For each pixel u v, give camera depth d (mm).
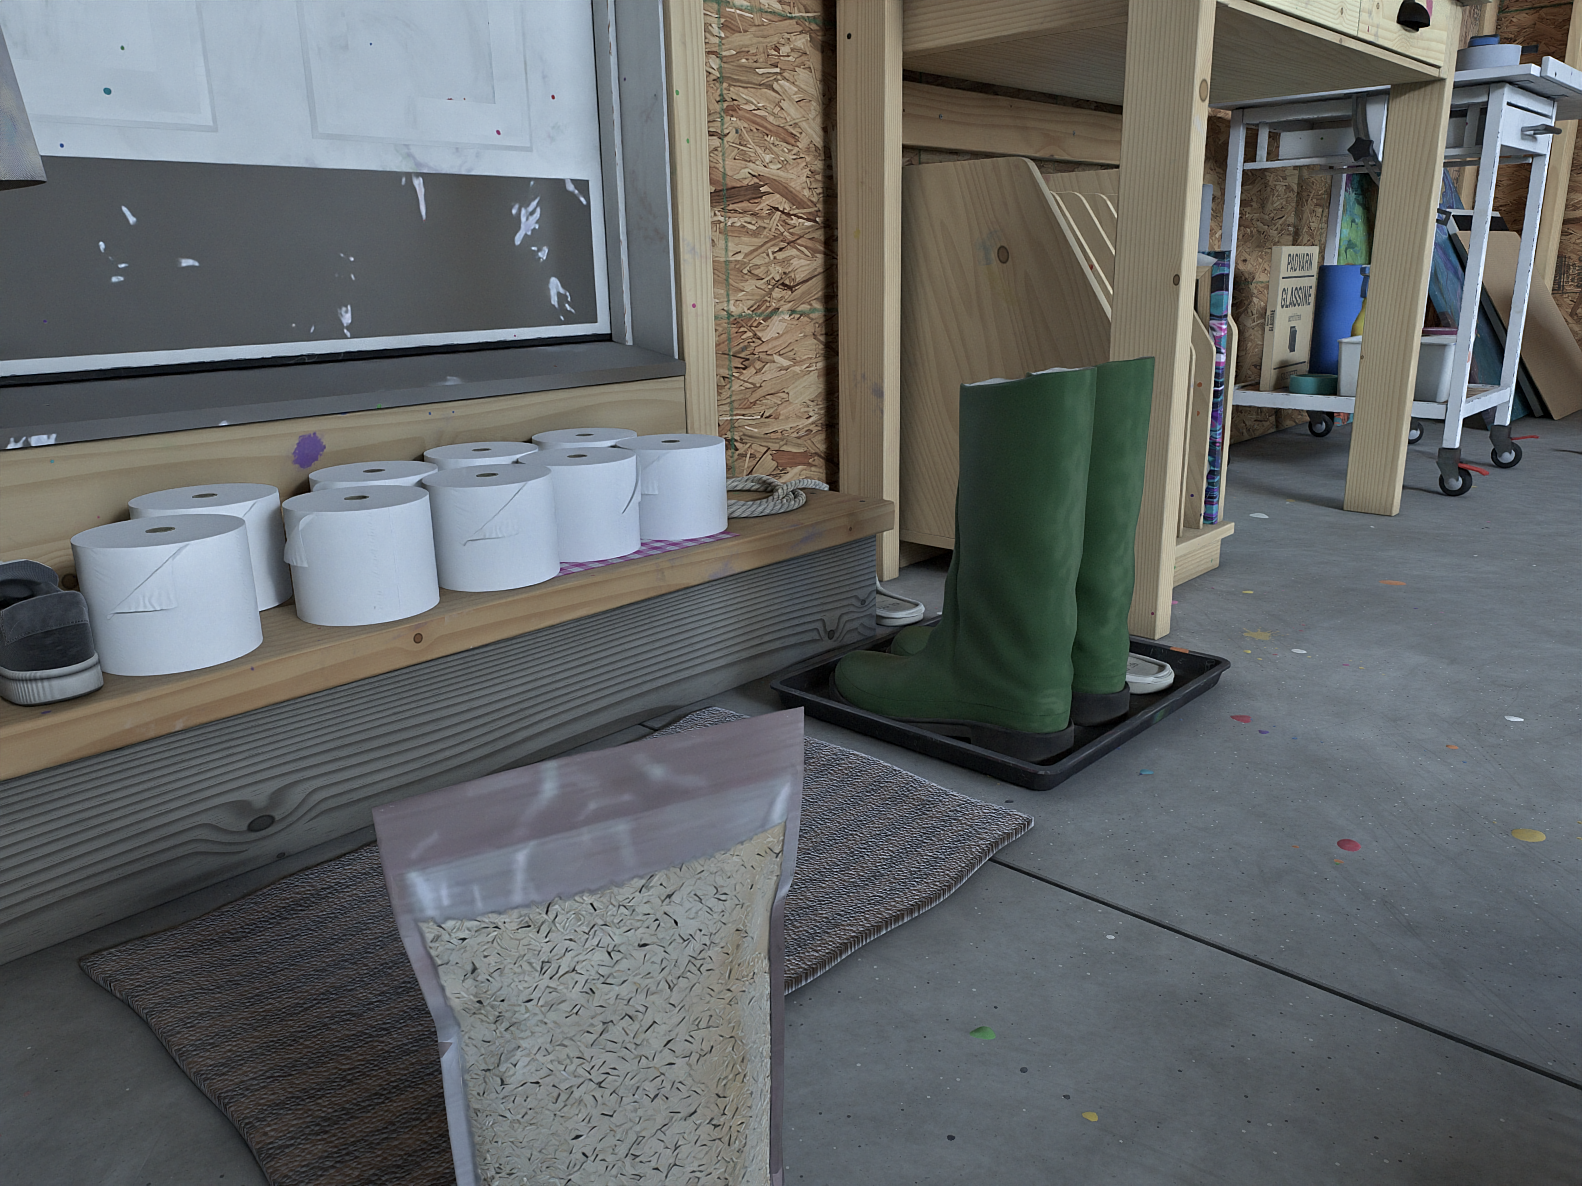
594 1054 462
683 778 479
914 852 947
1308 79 1906
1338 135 2331
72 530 1045
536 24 1439
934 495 1739
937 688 1153
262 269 1250
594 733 1193
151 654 874
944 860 926
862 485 1753
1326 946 820
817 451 1790
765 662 1368
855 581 1466
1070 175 1847
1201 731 1192
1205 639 1476
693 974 479
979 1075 697
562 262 1526
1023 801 1046
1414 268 2023
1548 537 1960
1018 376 1598
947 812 1008
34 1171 636
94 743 825
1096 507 1134
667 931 472
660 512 1264
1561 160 3760
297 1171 619
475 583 1084
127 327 1164
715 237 1563
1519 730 1180
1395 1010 750
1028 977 791
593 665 1177
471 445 1300
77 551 865
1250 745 1156
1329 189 3127
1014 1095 680
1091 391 1019
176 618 873
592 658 1174
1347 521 2103
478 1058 458
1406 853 944
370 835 1007
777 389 1701
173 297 1191
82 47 1094
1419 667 1363
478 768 1096
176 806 896
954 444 1695
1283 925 846
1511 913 856
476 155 1411
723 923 487
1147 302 1387
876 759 1114
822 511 1406
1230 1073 695
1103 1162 628
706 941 481
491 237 1444
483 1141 466
